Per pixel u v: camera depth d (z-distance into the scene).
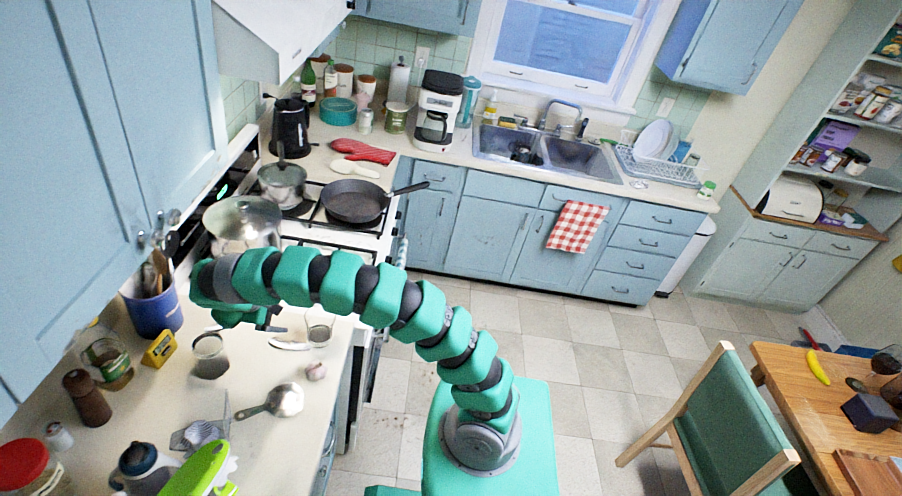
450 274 2.923
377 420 2.110
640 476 2.125
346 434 1.881
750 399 1.431
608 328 2.844
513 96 2.669
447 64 2.581
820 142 2.640
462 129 2.537
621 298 2.854
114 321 1.207
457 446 0.945
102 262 0.672
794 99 2.546
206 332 1.251
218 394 1.122
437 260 2.754
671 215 2.444
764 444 1.357
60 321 0.596
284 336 1.289
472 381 0.847
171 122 0.789
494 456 0.914
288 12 1.014
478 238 2.618
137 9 0.649
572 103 2.477
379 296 0.747
